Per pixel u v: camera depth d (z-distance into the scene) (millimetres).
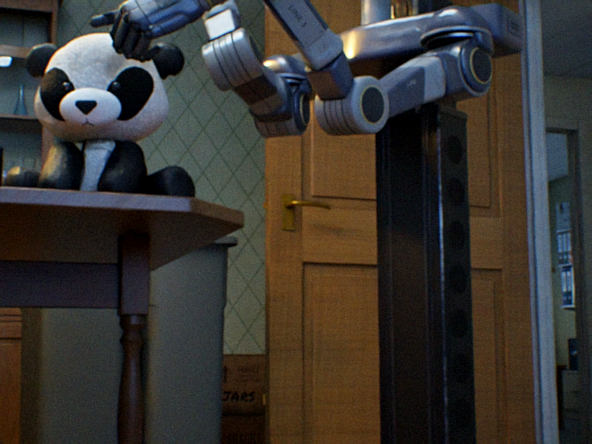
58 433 2482
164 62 1542
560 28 5500
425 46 1781
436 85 1643
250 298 4090
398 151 1989
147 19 1346
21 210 1274
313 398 2901
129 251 1500
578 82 6461
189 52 4156
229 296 4062
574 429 7549
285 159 2967
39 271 1465
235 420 3621
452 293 1908
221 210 1369
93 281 1488
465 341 1927
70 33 4005
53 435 2479
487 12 1777
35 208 1258
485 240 3188
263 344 4080
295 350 2894
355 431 2933
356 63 1892
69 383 2504
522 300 3208
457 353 1898
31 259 1876
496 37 1762
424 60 1656
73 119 1439
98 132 1485
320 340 2932
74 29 4013
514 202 3249
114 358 2559
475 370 3112
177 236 1535
